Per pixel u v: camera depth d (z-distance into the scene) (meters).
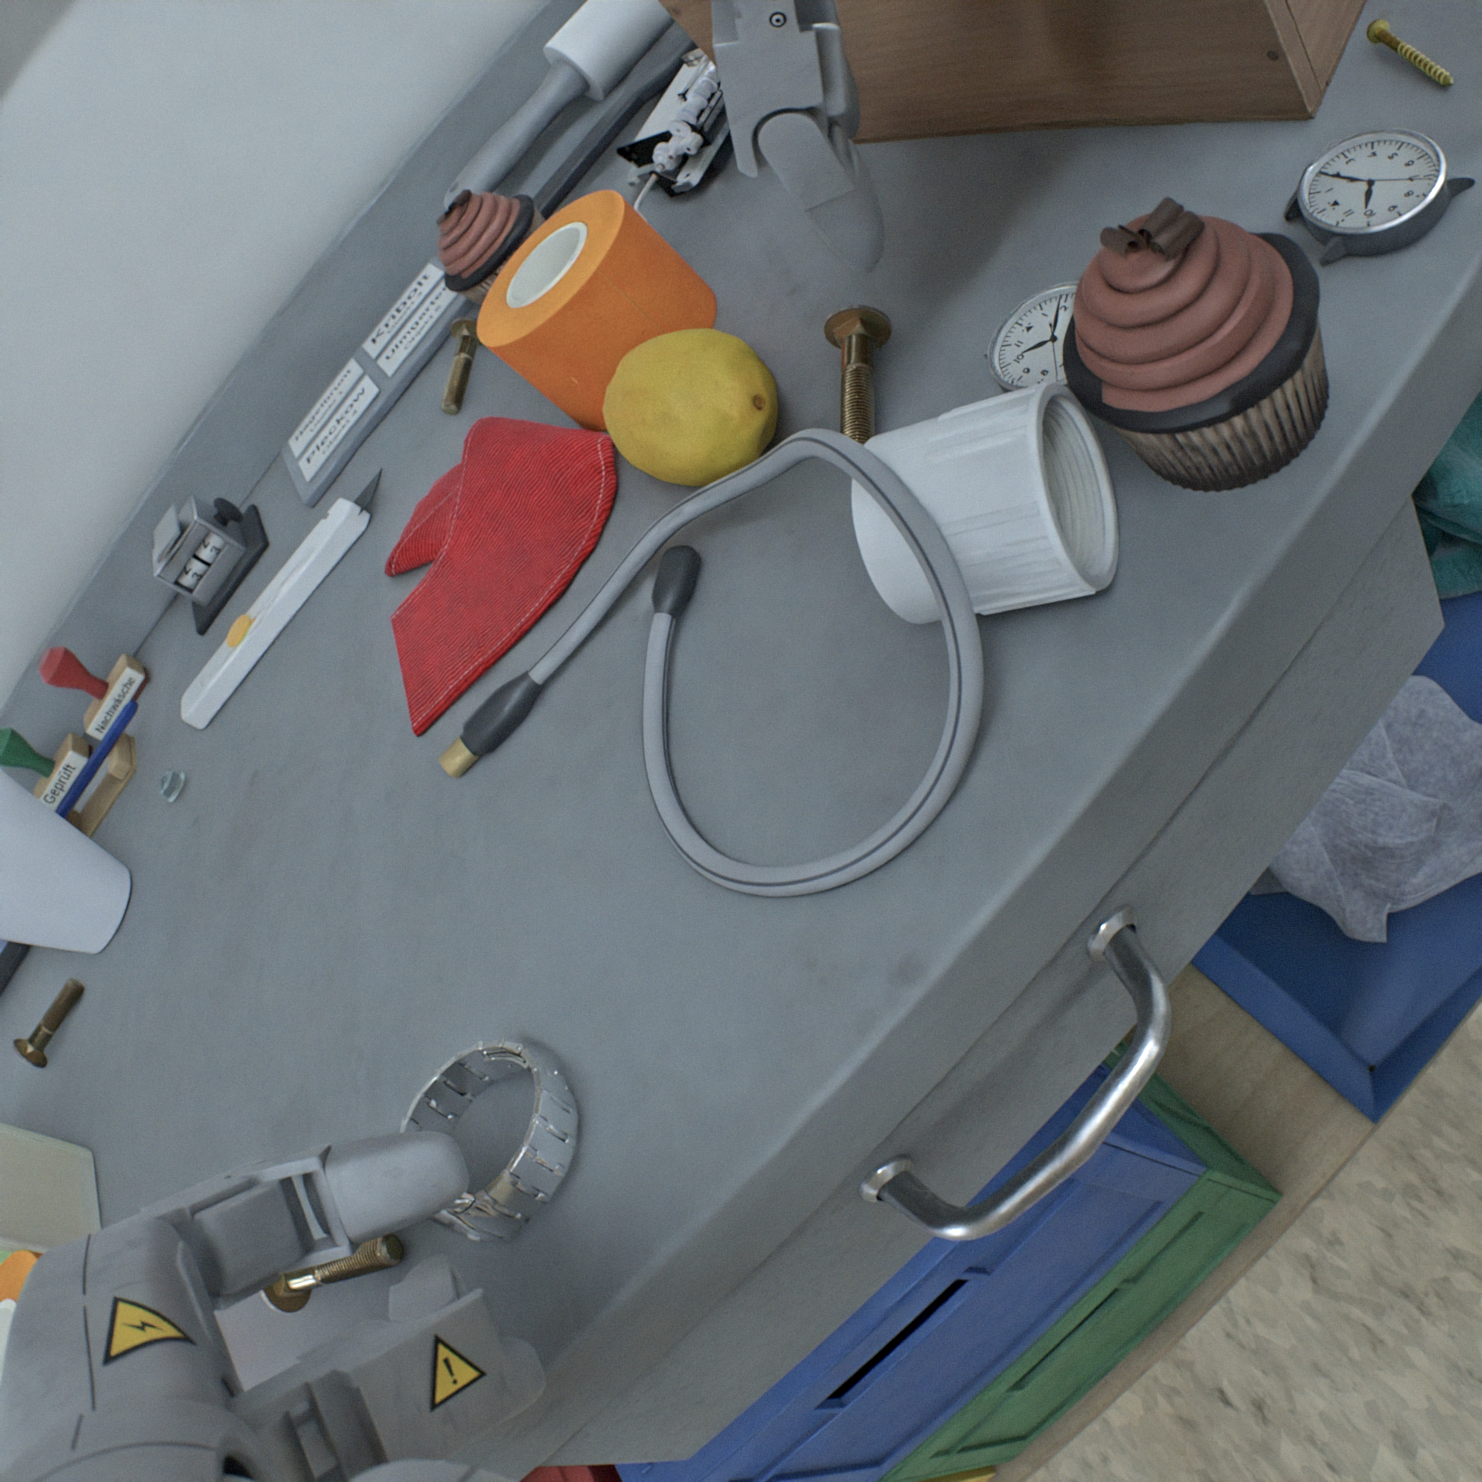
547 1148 0.278
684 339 0.359
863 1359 0.469
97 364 0.683
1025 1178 0.315
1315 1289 0.812
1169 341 0.228
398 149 0.714
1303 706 0.342
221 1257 0.220
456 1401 0.187
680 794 0.333
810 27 0.214
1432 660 0.842
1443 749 0.785
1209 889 0.367
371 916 0.406
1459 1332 0.727
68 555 0.728
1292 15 0.274
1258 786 0.351
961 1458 0.662
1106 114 0.347
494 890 0.367
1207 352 0.226
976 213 0.376
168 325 0.695
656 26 0.660
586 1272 0.268
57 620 0.731
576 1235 0.276
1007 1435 0.703
